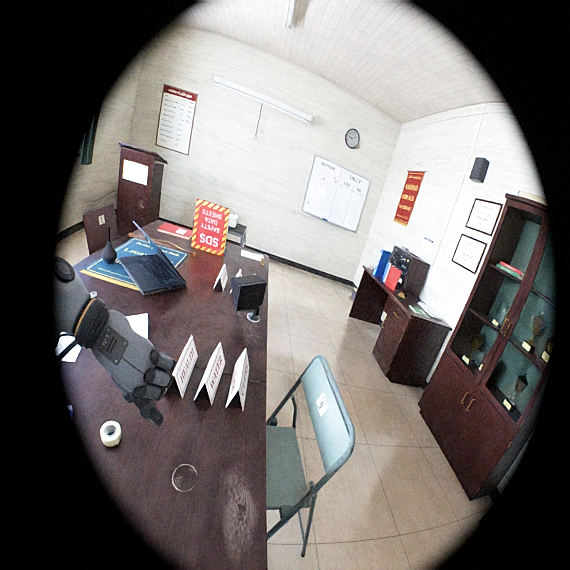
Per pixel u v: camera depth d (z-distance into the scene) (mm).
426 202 3328
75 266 987
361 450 1748
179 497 481
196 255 1640
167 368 355
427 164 3421
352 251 5089
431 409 2163
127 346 307
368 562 1105
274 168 4302
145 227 1728
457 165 2801
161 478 496
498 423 1495
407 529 1315
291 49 3320
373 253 4653
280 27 2819
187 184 4150
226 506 507
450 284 2664
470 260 2421
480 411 1667
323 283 4802
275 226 4663
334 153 4366
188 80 3576
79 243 2610
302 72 3819
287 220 4659
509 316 1579
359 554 1133
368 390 2405
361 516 1322
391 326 2660
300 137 4187
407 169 3949
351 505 1364
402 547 1210
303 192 4525
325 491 1393
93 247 1418
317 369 1075
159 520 423
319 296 4115
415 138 3832
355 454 1700
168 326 940
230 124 3936
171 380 365
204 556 406
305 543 992
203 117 3823
